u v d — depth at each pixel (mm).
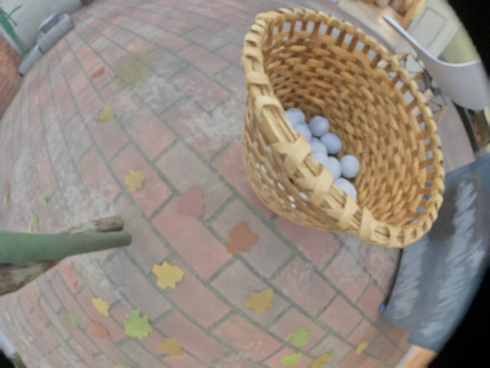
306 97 455
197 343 384
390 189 263
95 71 688
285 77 382
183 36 735
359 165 413
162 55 692
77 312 384
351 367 269
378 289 400
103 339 358
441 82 145
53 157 562
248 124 264
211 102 606
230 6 851
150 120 591
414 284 252
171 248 477
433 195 125
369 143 370
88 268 446
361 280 423
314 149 436
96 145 570
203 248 478
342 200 125
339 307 401
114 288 433
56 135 593
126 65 686
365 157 389
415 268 286
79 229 316
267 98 142
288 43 269
